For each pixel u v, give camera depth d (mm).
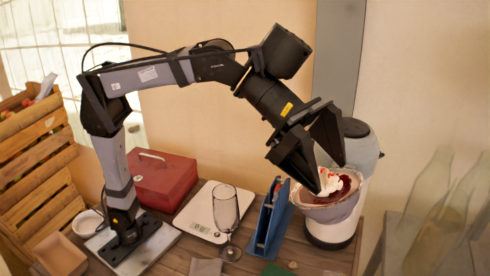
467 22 527
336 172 466
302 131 381
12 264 1334
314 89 701
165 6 806
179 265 658
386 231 656
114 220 616
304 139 372
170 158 914
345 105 689
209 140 995
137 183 802
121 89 455
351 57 628
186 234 748
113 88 454
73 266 611
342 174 450
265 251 664
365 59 665
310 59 721
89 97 452
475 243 570
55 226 1169
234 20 756
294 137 371
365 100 715
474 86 585
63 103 1154
